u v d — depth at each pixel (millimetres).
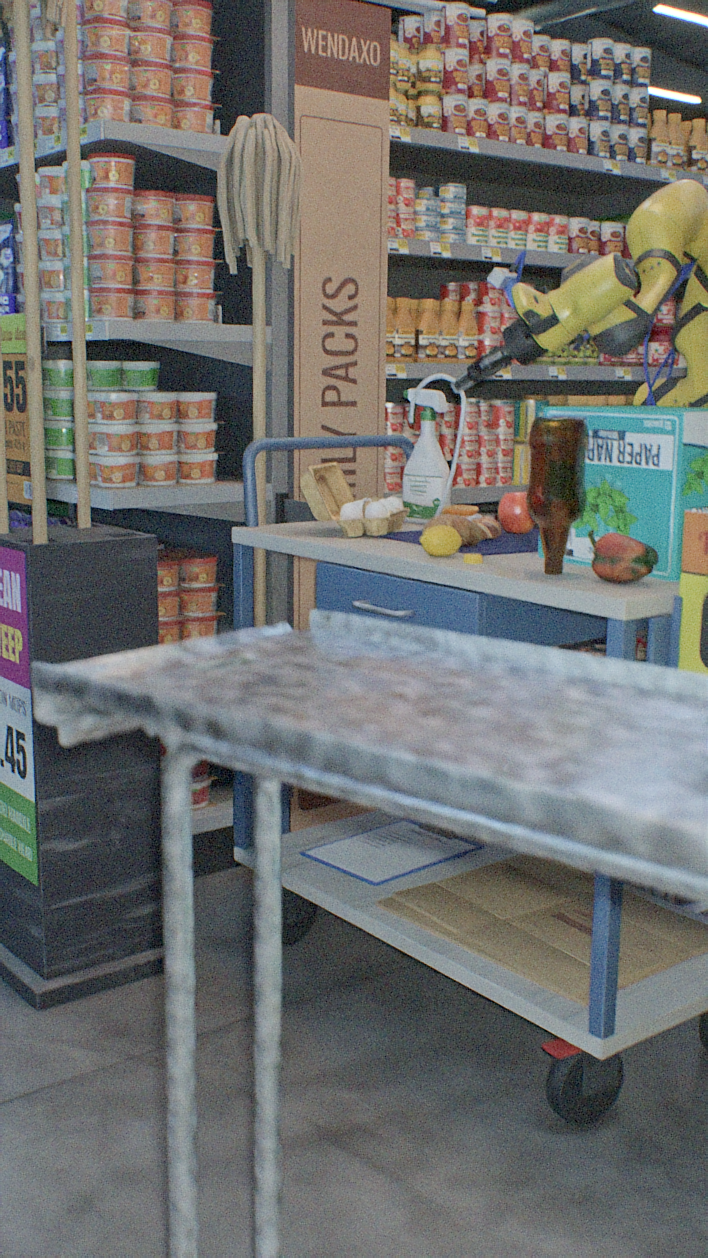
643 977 2109
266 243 2484
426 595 2105
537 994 2055
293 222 2525
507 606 2052
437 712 987
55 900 2409
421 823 2819
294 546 2389
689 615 1808
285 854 2639
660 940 2220
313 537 2414
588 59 3562
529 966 2117
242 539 2525
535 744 904
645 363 2612
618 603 1792
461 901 2374
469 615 2029
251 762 1042
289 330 2929
